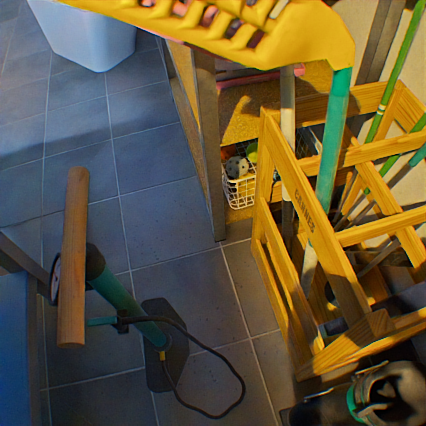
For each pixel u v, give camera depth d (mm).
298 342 897
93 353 948
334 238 454
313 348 651
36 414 687
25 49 1873
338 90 316
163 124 1419
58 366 931
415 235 492
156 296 1031
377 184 550
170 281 1053
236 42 252
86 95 1568
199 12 222
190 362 922
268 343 936
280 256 737
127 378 907
